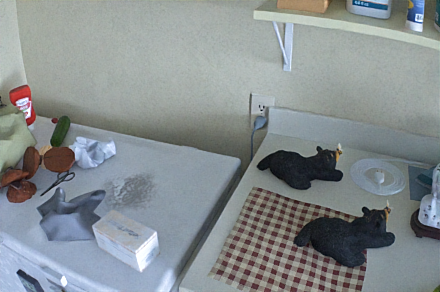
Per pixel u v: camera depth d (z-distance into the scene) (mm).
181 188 950
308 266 663
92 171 1010
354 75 928
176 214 866
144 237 711
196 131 1207
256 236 735
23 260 804
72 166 1030
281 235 736
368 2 670
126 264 731
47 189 933
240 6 947
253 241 723
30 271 822
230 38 1004
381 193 832
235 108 1111
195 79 1111
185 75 1116
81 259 735
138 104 1238
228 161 1052
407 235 715
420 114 905
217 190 944
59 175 992
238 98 1091
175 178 986
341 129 995
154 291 676
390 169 914
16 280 939
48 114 1445
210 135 1194
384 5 664
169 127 1239
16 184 886
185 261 786
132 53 1144
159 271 718
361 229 684
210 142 1208
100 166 1031
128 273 710
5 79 1280
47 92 1383
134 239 705
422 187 847
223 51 1032
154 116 1239
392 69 879
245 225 763
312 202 822
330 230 680
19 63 1337
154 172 1008
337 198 832
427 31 637
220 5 965
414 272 625
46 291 849
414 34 597
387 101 927
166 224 837
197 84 1117
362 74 918
